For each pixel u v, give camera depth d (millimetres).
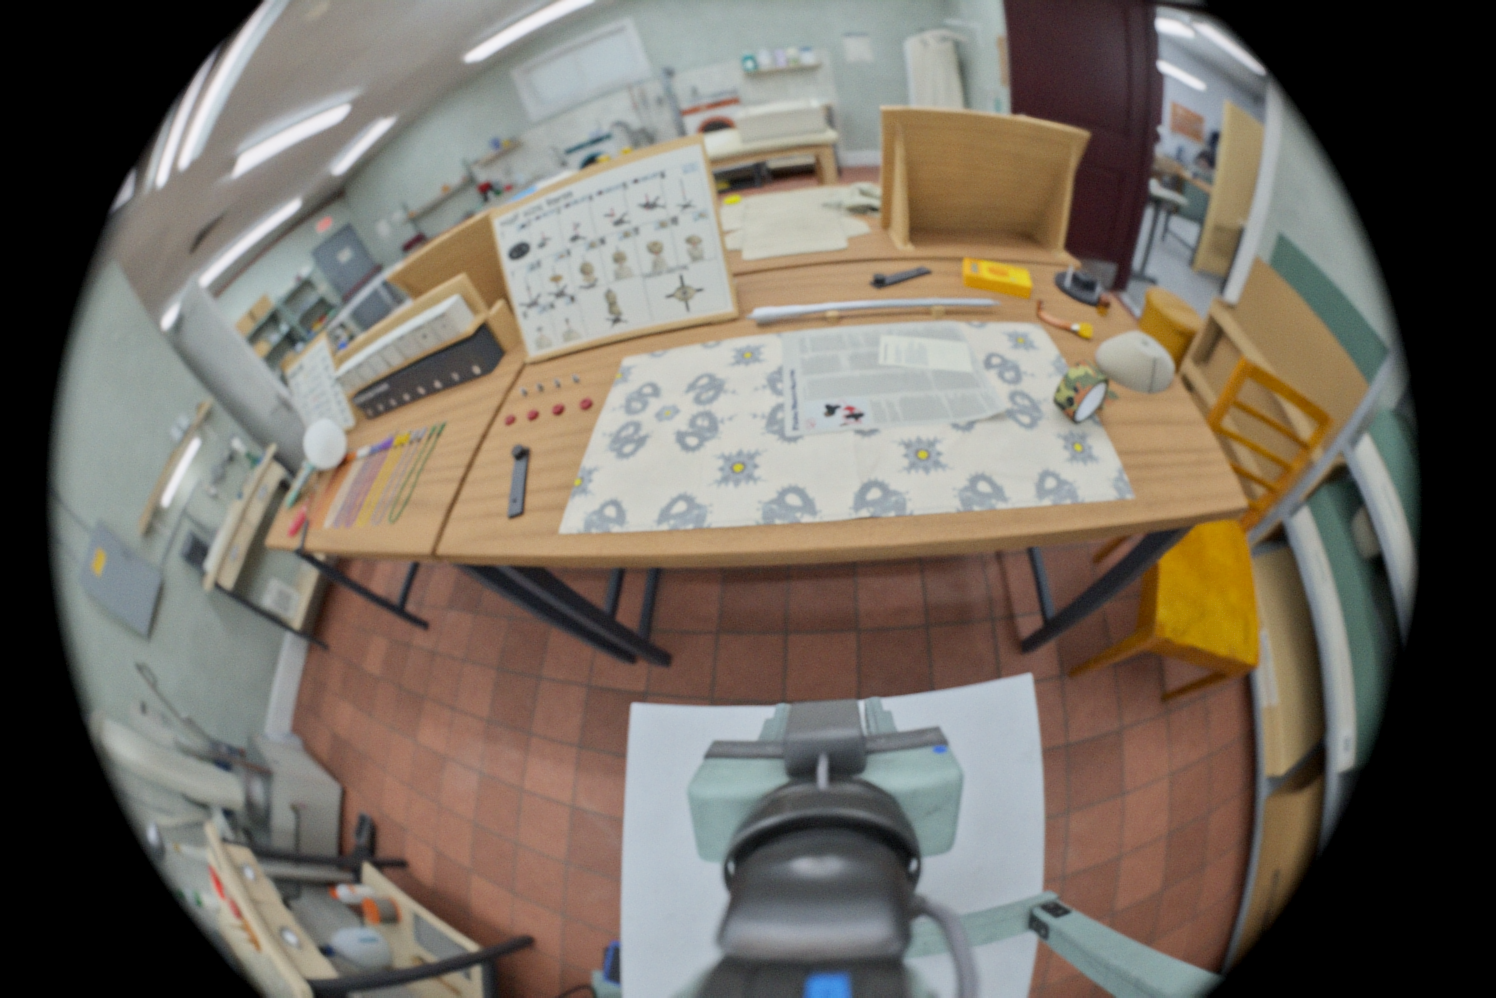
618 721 1158
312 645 1645
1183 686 642
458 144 3353
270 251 2523
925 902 76
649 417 577
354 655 1525
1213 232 1350
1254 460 752
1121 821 584
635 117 3427
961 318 561
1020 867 287
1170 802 530
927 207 701
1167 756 621
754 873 86
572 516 510
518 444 592
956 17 1734
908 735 163
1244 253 576
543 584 706
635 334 698
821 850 89
